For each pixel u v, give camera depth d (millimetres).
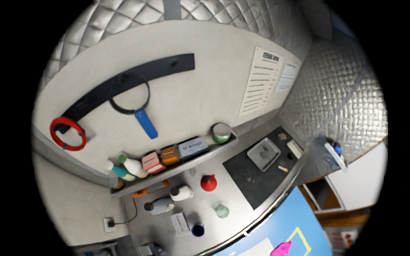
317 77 423
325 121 504
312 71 438
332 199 827
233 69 293
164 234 362
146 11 66
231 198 528
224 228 410
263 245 370
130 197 473
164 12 86
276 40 244
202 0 85
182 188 402
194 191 555
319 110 534
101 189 322
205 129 487
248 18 150
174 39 146
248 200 511
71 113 84
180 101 297
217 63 250
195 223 409
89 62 66
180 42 158
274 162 672
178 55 176
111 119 194
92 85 103
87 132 153
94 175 267
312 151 717
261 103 577
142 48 126
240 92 406
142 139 318
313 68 415
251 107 550
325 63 290
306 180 838
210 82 297
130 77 152
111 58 98
